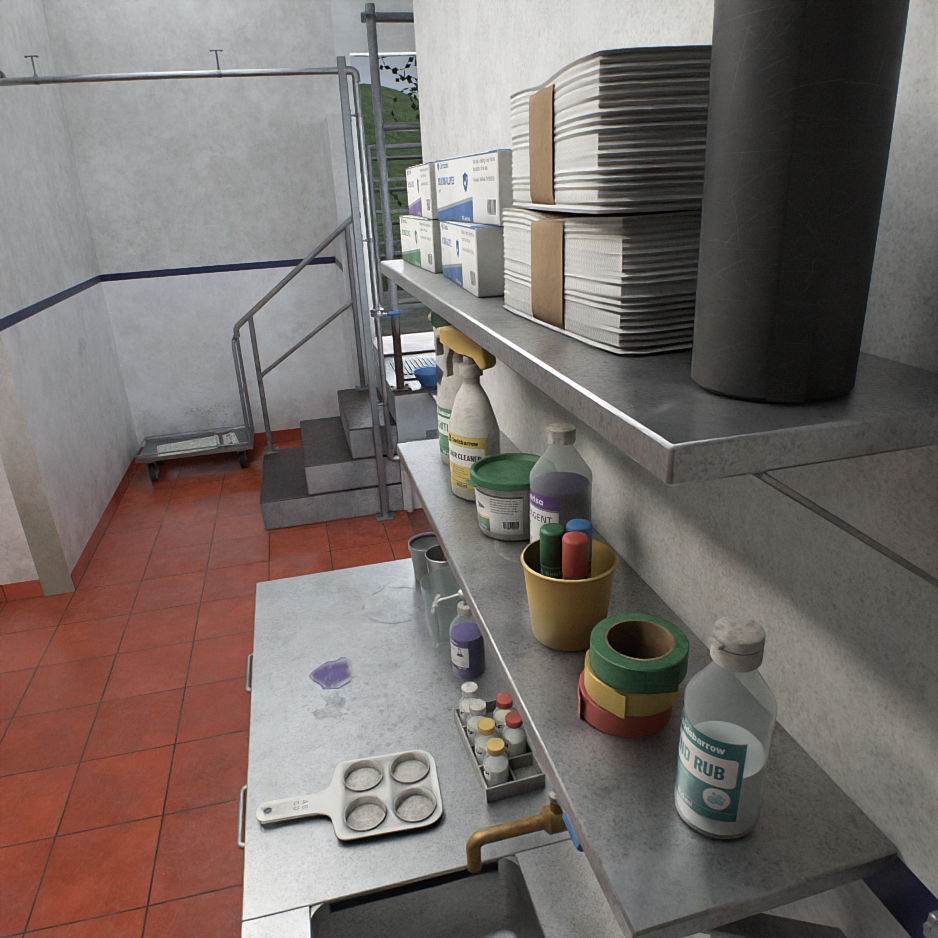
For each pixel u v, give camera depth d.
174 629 3.217
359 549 3.865
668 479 0.307
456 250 0.801
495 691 1.452
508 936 1.147
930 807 0.436
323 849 1.114
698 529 0.674
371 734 1.351
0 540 3.385
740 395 0.354
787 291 0.325
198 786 2.340
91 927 1.877
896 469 0.431
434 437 4.136
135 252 4.856
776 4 0.289
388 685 1.485
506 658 0.679
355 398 4.635
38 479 3.330
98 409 4.413
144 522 4.312
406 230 1.070
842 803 0.500
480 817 1.160
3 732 2.612
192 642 3.116
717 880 0.450
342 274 4.676
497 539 0.908
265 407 4.722
